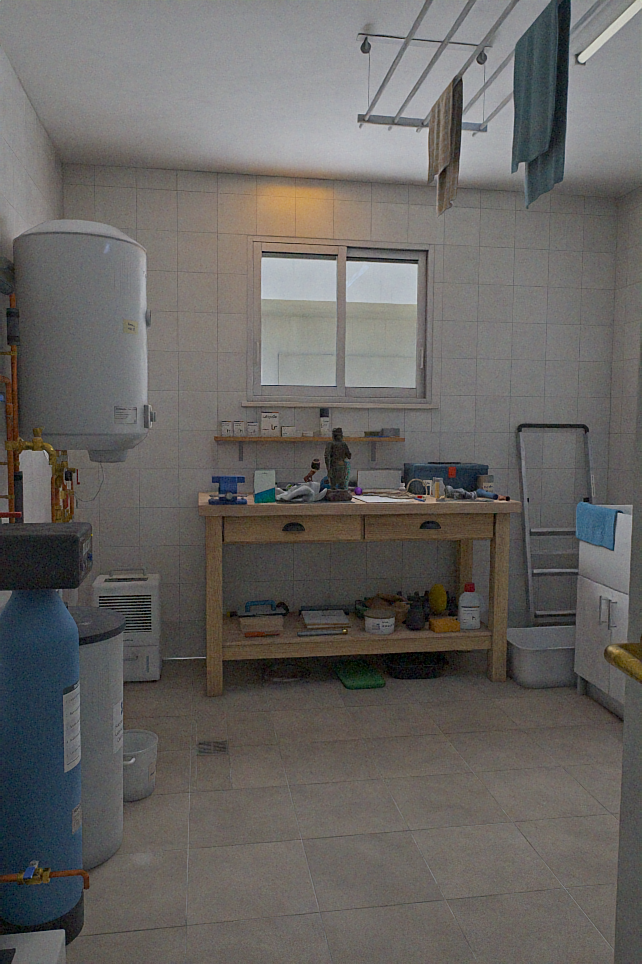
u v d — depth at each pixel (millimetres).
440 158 2222
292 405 3837
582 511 3309
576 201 4037
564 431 4130
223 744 2839
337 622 3579
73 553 1635
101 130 3200
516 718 3119
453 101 2216
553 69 1732
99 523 3761
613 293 4113
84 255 2411
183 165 3624
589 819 2320
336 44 2460
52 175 3356
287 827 2259
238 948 1736
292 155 3477
